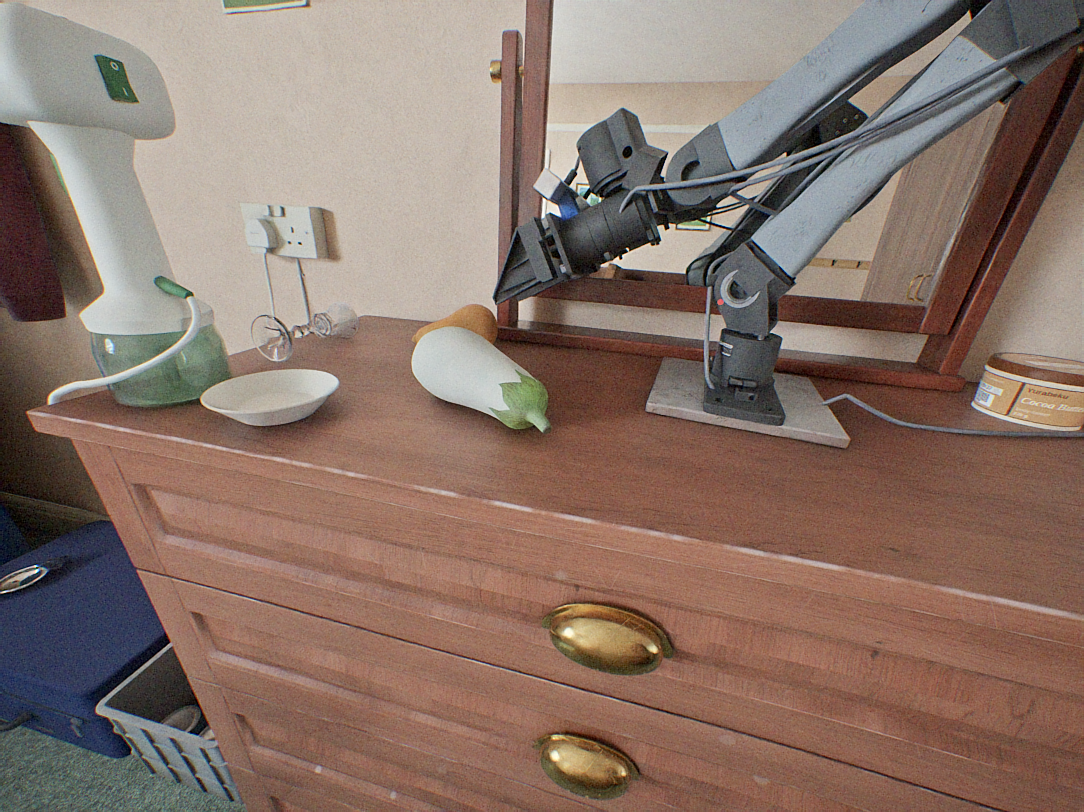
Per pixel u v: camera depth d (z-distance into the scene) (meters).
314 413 0.396
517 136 0.578
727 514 0.287
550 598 0.332
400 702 0.452
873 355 0.639
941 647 0.264
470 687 0.402
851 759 0.321
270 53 0.672
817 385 0.552
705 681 0.327
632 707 0.358
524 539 0.310
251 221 0.737
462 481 0.307
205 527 0.402
